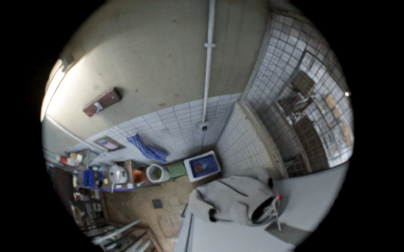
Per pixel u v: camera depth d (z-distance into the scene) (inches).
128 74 9.99
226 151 44.69
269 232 2.81
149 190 56.71
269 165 16.72
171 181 61.70
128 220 37.29
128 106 14.87
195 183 61.80
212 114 27.81
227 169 49.06
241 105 24.69
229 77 17.14
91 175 26.52
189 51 10.63
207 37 9.12
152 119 20.90
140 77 11.41
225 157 48.08
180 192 57.83
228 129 36.71
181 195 56.59
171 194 56.61
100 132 16.15
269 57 13.22
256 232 3.91
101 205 33.67
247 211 5.65
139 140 21.26
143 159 44.11
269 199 7.04
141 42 7.02
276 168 15.10
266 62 14.55
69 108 5.91
